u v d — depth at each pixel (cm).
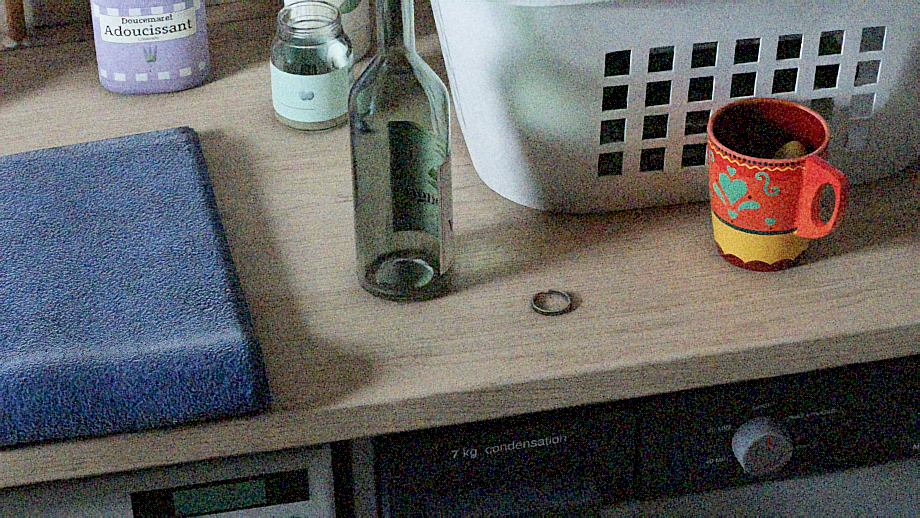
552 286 171.3
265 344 165.9
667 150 175.7
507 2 161.7
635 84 170.5
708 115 181.5
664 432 173.3
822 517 182.9
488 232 177.6
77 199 178.9
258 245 176.8
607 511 177.5
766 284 170.8
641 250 175.0
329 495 170.0
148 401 155.6
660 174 177.4
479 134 178.1
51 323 165.0
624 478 175.1
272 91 191.1
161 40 193.4
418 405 161.1
